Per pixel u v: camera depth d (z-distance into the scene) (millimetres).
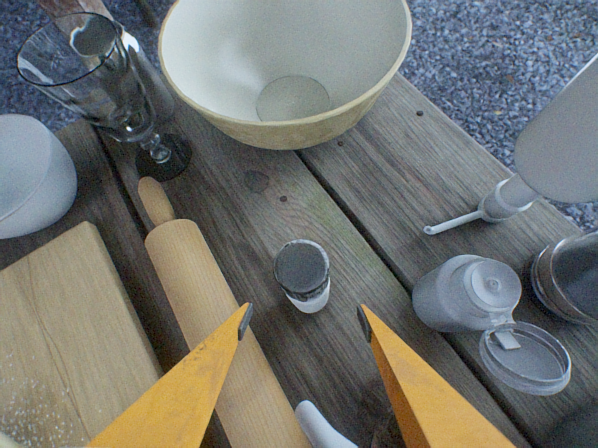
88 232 340
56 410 275
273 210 356
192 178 380
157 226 320
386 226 339
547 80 1320
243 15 383
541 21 1453
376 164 369
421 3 1558
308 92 407
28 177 387
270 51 409
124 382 279
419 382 106
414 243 329
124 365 285
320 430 96
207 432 277
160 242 290
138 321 312
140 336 297
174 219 327
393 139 381
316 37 400
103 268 322
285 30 403
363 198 353
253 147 391
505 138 1246
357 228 356
